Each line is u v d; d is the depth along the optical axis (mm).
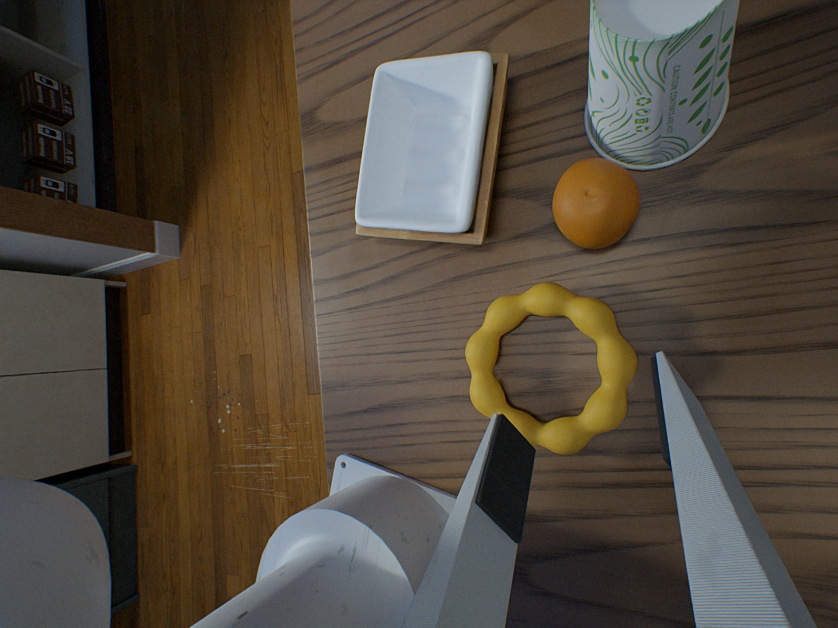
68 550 116
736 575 62
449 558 103
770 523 236
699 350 253
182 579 1521
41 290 1478
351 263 359
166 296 1632
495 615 103
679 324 258
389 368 339
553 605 280
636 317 268
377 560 249
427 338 327
